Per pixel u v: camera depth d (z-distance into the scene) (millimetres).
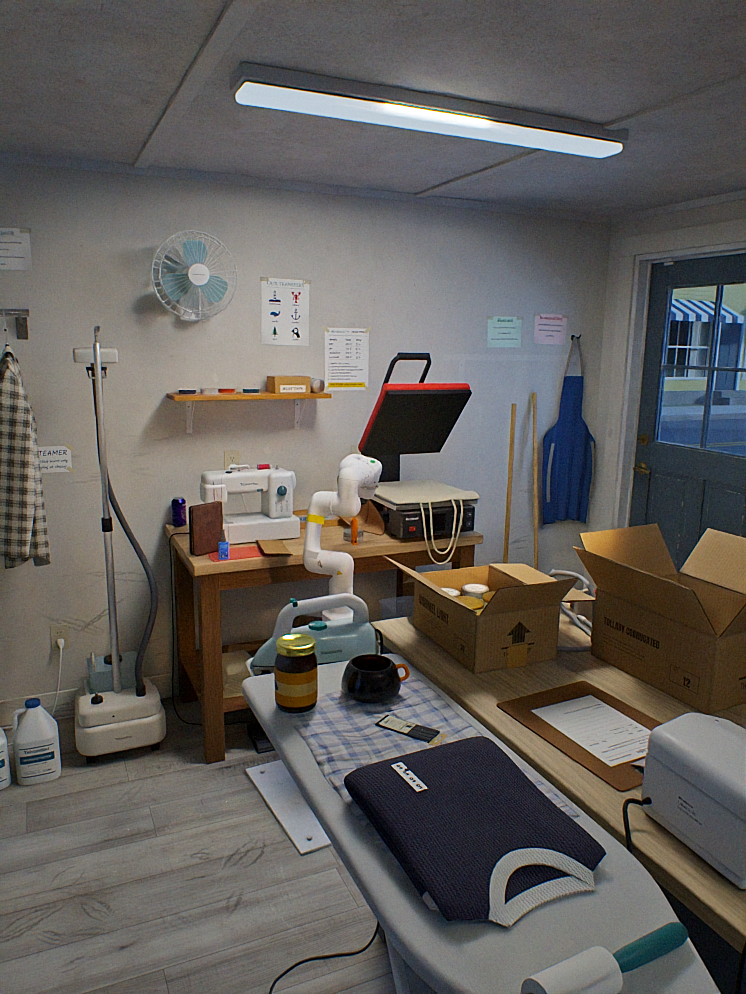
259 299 3151
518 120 2103
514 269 3639
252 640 3449
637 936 861
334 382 3364
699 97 1924
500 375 3726
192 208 2967
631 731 1318
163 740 2960
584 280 3825
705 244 3279
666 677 1465
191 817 2483
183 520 3123
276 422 3290
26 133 2414
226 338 3126
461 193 3301
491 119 2084
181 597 3166
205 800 2577
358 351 3382
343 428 3429
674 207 3420
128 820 2459
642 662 1518
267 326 3187
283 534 2936
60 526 2998
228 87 1956
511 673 1555
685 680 1424
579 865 954
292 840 2362
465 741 1181
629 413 3833
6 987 1804
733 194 3128
